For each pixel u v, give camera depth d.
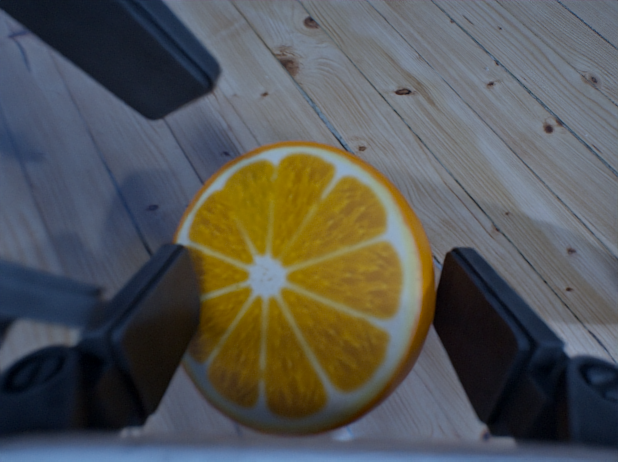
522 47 0.217
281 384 0.086
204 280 0.104
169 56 0.060
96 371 0.059
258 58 0.207
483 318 0.070
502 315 0.064
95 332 0.058
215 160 0.182
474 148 0.189
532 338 0.057
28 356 0.056
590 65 0.213
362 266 0.082
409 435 0.139
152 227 0.167
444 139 0.190
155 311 0.073
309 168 0.094
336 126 0.191
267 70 0.204
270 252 0.095
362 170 0.087
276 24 0.218
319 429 0.080
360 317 0.080
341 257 0.085
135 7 0.054
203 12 0.220
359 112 0.195
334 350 0.081
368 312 0.079
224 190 0.107
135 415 0.069
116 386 0.062
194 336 0.102
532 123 0.196
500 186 0.181
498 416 0.067
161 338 0.076
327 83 0.202
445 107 0.198
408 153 0.187
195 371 0.099
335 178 0.090
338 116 0.194
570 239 0.171
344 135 0.190
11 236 0.164
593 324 0.157
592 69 0.212
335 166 0.091
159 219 0.169
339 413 0.078
